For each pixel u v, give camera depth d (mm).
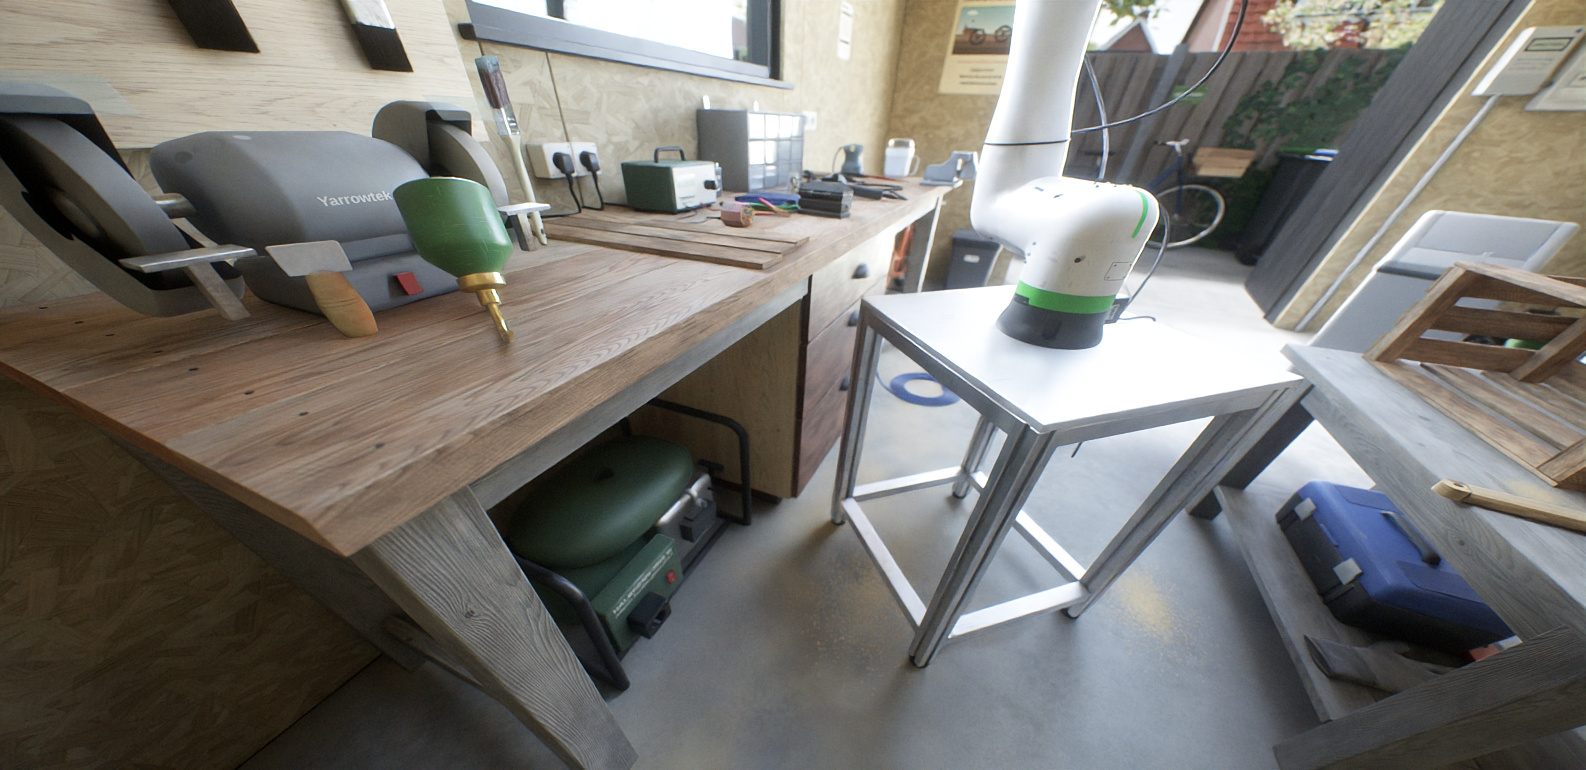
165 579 645
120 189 322
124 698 645
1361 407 860
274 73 579
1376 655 853
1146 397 576
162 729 691
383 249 494
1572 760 729
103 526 582
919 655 932
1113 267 623
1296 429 1130
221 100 549
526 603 445
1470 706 602
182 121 528
